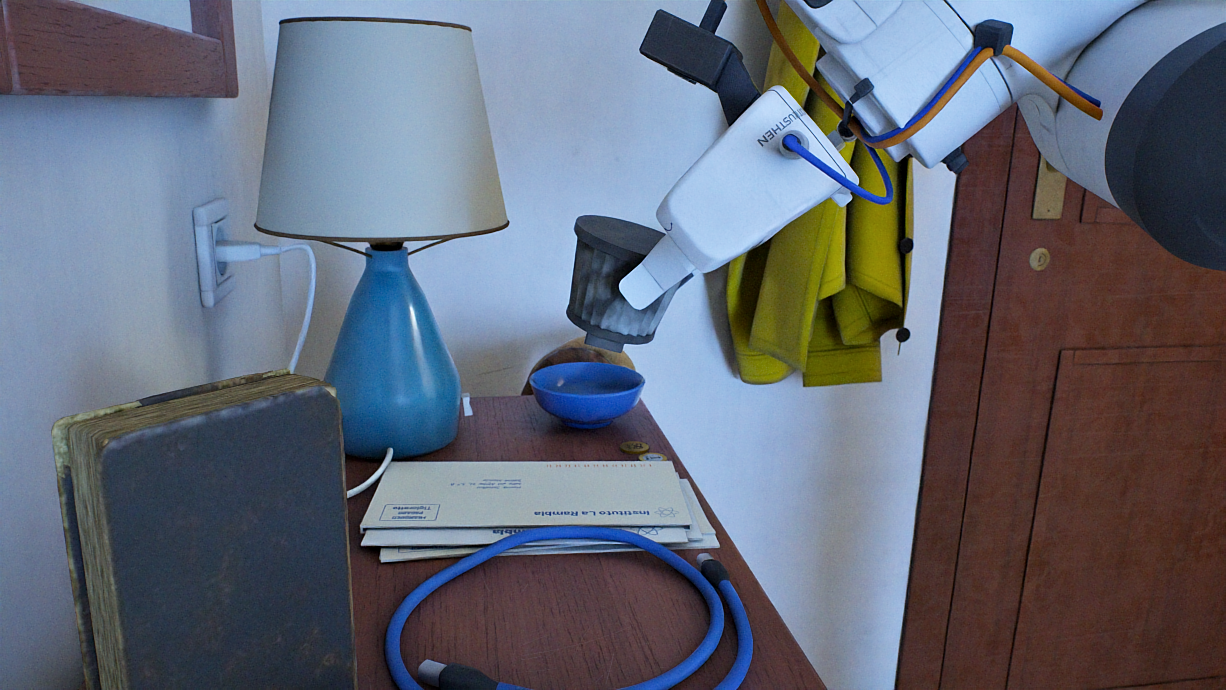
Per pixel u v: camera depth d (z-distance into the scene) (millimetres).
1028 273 1233
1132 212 366
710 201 367
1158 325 1291
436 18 1020
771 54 1010
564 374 855
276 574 372
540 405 799
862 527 1293
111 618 341
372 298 709
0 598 399
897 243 1002
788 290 1008
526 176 1083
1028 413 1292
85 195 504
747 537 1265
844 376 1113
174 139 669
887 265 998
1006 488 1319
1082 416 1309
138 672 330
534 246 1107
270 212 651
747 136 362
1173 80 331
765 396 1213
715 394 1200
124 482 315
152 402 354
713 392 1198
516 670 460
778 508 1261
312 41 621
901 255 1012
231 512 351
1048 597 1386
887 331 1121
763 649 482
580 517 609
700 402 1199
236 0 872
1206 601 1443
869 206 983
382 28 617
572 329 1143
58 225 468
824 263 974
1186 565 1416
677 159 1109
